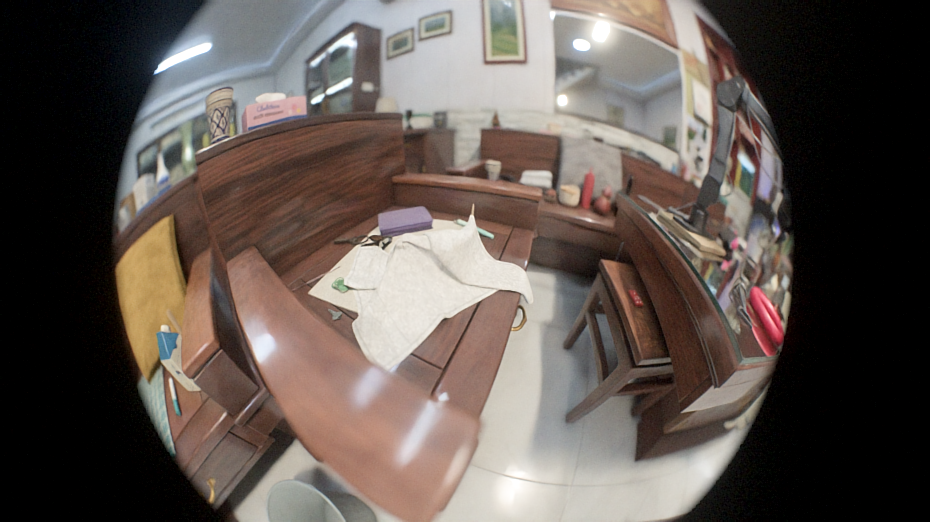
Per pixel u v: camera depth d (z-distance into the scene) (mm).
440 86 1389
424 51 1255
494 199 659
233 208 267
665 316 225
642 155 848
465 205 718
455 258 394
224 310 240
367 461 81
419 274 376
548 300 899
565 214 791
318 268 467
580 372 565
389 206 831
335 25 1283
